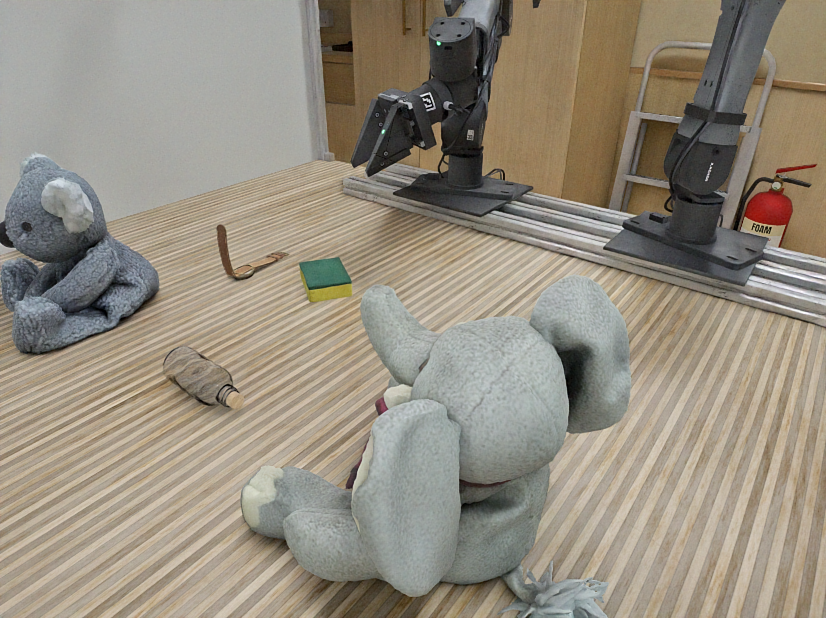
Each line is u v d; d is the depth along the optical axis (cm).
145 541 40.4
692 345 62.7
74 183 57.1
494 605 36.1
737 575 37.7
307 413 52.8
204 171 109.4
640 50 209.4
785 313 68.1
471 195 96.9
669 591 36.8
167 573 38.1
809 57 178.0
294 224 95.6
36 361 60.2
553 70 179.5
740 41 63.9
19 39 78.4
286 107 120.3
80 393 55.4
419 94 76.9
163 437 49.9
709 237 76.4
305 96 123.5
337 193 110.1
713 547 39.7
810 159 187.5
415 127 76.3
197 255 84.5
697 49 197.4
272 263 81.9
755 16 62.4
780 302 68.4
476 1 89.3
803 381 56.7
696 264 73.0
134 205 100.2
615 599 36.4
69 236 60.8
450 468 26.3
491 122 201.4
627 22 195.9
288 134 123.0
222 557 39.3
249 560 39.1
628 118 220.5
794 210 196.7
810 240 197.1
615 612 35.6
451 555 28.5
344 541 33.0
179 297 72.9
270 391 55.8
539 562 38.9
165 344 63.2
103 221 64.7
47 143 85.7
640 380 57.1
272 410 53.2
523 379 28.3
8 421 51.7
